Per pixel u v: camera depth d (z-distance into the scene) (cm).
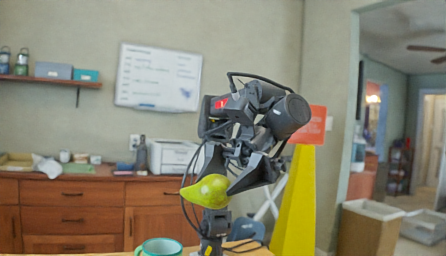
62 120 181.3
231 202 248.3
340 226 222.9
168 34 211.3
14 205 131.7
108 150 197.8
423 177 594.8
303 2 270.4
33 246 137.5
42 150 176.0
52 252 142.7
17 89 165.1
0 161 134.6
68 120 183.2
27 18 163.1
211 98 78.5
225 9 231.5
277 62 259.8
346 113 222.3
